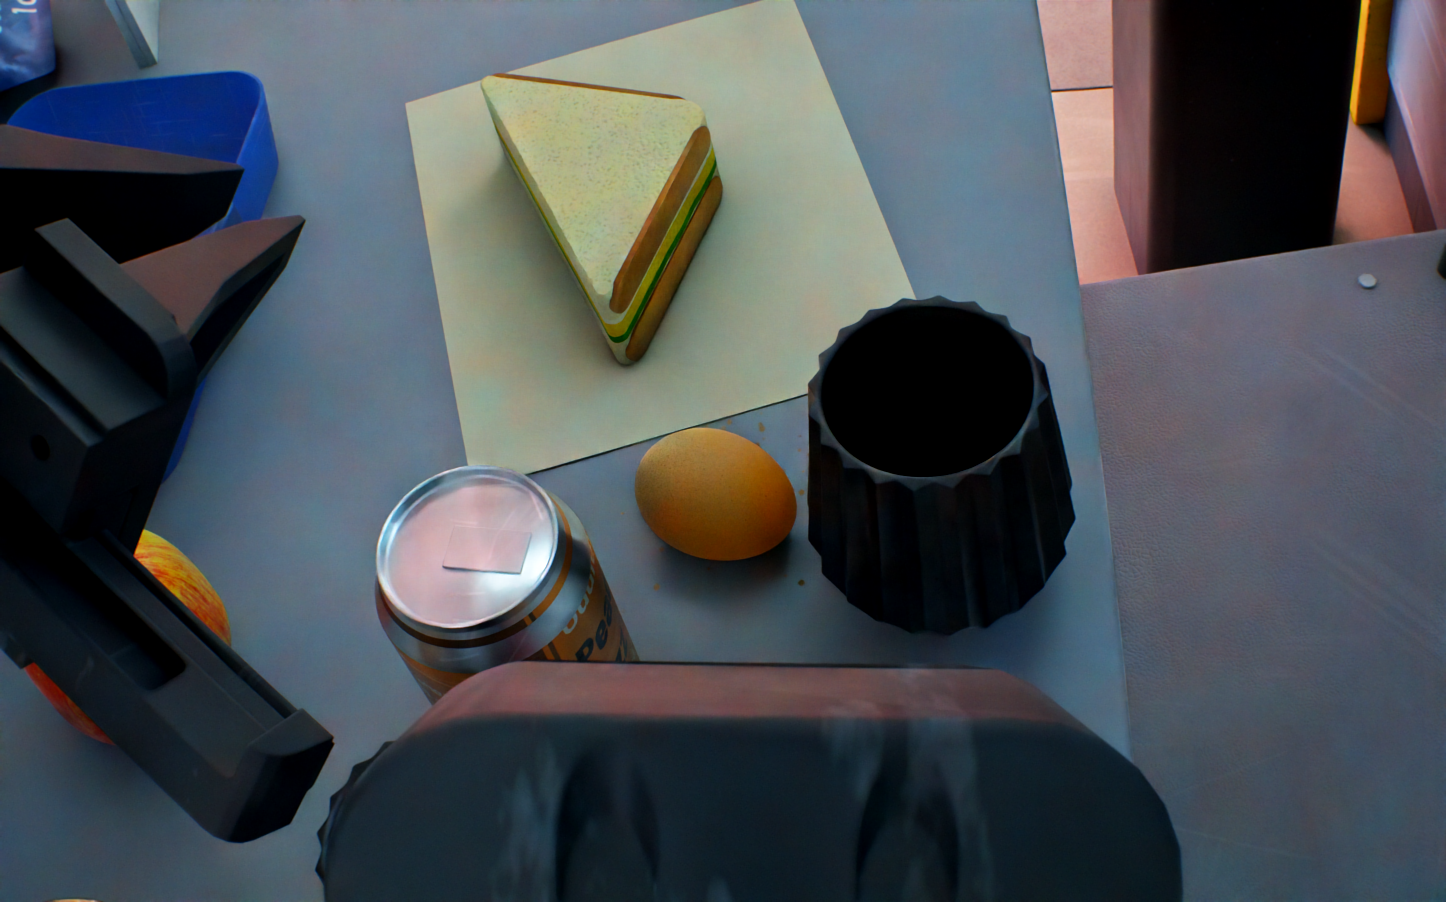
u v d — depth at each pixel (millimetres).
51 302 220
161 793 639
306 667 659
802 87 779
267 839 622
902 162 747
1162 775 879
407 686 648
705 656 636
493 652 520
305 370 737
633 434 691
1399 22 1529
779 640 635
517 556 525
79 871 626
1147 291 1042
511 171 779
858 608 607
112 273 220
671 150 708
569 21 829
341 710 647
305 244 777
